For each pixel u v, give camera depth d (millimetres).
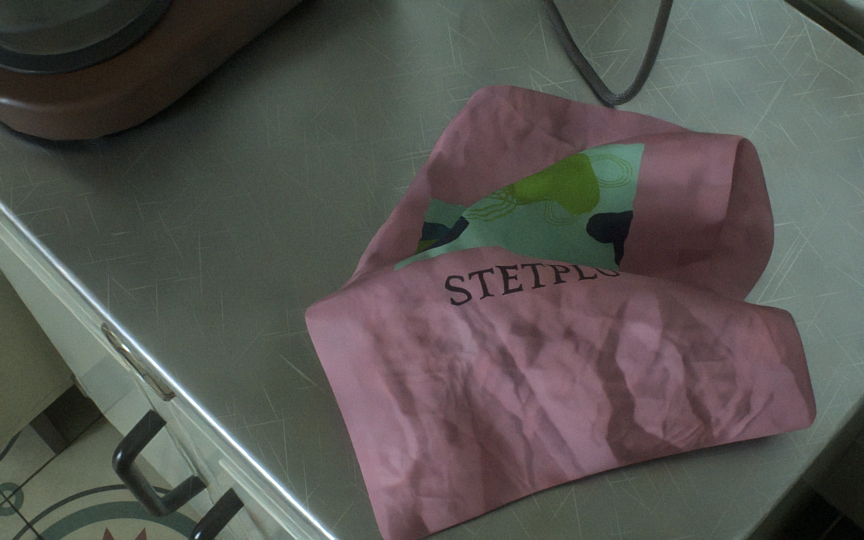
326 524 604
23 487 1430
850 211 673
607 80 716
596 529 599
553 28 733
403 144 700
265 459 619
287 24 741
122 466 862
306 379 638
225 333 651
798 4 785
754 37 727
